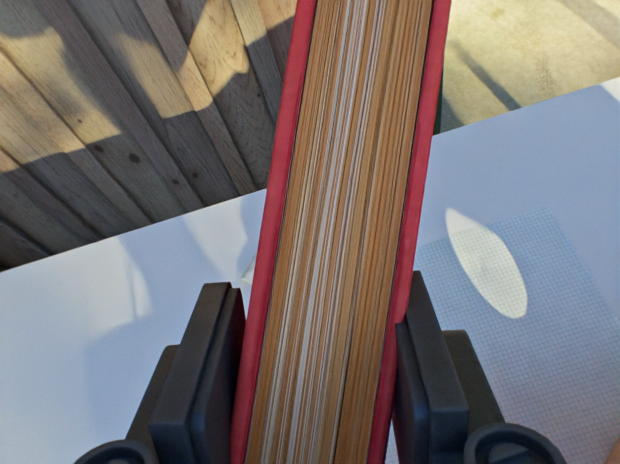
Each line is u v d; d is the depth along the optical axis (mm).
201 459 74
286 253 93
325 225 94
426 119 92
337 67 98
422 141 92
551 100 718
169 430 70
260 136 1191
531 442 66
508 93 1841
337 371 91
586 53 1866
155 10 863
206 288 101
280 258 93
